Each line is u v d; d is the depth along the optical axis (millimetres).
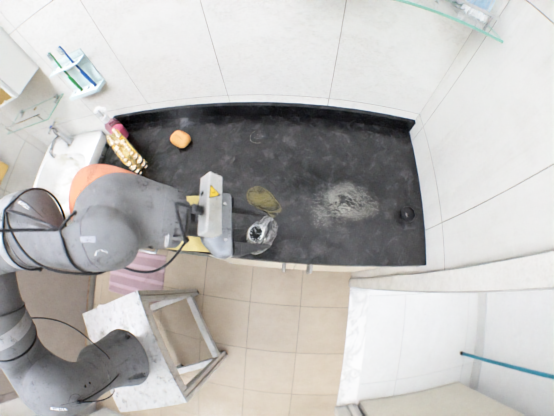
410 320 1184
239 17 362
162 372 598
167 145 658
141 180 286
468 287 327
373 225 560
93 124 701
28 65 317
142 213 266
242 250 380
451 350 1080
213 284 1305
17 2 159
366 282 975
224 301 1272
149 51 426
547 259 160
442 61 379
